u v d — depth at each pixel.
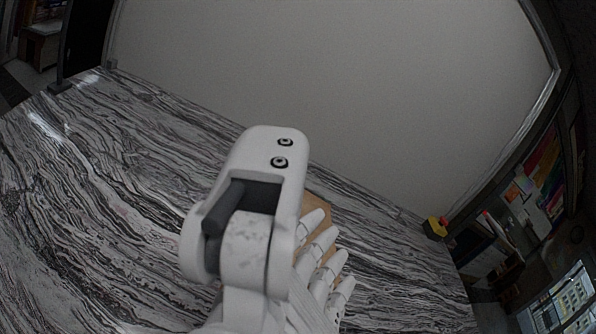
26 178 0.117
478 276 2.023
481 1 0.297
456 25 0.357
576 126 0.712
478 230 1.506
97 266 0.149
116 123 0.308
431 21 0.366
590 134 0.626
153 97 0.432
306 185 0.497
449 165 0.592
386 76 0.460
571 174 1.031
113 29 0.340
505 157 0.526
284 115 0.529
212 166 0.381
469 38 0.369
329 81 0.476
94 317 0.108
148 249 0.208
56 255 0.114
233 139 0.482
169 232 0.243
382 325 0.290
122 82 0.401
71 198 0.170
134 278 0.172
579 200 1.243
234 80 0.478
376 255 0.430
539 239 2.049
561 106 0.684
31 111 0.160
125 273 0.169
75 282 0.116
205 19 0.387
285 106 0.516
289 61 0.452
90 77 0.335
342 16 0.387
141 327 0.138
